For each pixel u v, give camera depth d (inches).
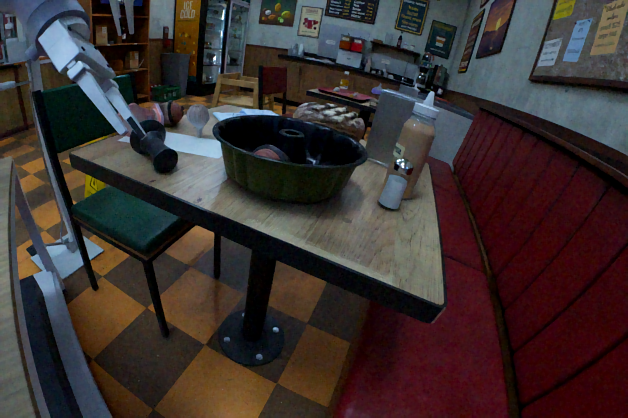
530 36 40.04
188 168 17.93
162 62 161.32
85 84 8.72
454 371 20.27
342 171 14.61
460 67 114.30
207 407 31.39
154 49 153.32
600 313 12.68
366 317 25.31
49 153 26.80
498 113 44.80
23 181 66.10
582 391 11.42
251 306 34.42
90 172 17.61
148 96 152.36
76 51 8.07
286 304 47.22
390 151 23.02
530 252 24.91
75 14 8.53
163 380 33.13
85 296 40.98
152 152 16.39
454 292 28.57
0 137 90.13
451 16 128.93
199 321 41.79
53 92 24.35
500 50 58.70
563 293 17.58
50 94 24.10
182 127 25.07
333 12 159.55
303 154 16.76
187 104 155.98
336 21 162.99
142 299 43.06
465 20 125.69
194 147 21.04
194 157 19.52
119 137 21.49
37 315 26.27
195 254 53.74
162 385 32.54
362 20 155.00
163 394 31.59
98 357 33.41
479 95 74.62
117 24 14.37
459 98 104.58
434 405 17.72
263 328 41.78
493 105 59.48
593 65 19.81
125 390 30.77
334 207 16.43
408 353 21.57
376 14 149.40
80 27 8.93
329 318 45.97
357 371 20.04
